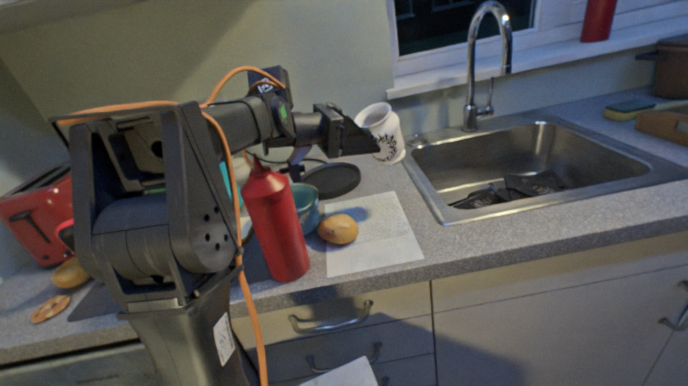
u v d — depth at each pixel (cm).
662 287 66.8
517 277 61.7
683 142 68.7
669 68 88.1
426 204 68.0
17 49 84.9
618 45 94.3
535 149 97.8
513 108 104.3
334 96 97.8
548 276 62.2
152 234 19.4
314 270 56.8
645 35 94.6
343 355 70.2
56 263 73.7
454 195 99.0
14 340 56.0
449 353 73.0
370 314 63.9
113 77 90.2
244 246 67.3
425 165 98.4
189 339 21.4
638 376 85.5
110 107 22.2
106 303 59.7
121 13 82.6
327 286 53.3
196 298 21.1
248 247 66.7
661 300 69.1
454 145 96.1
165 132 19.8
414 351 71.5
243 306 54.2
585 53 94.7
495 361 76.3
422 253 55.3
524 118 98.7
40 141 91.8
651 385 88.7
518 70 95.7
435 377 77.8
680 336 77.0
